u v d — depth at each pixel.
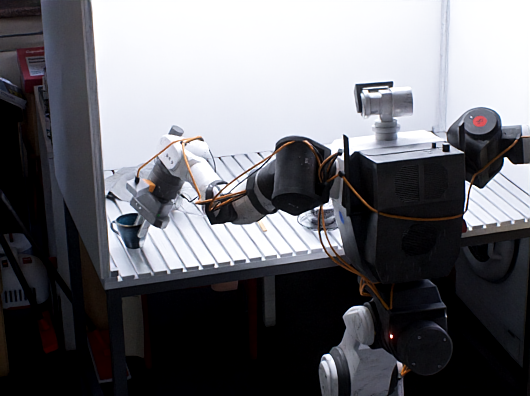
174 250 3.481
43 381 4.441
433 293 2.958
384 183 2.785
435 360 2.893
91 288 4.690
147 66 3.916
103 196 3.222
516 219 3.604
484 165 2.976
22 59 5.163
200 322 4.817
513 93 3.775
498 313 4.536
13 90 5.220
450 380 4.402
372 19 4.075
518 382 3.954
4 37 5.479
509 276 4.417
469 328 4.738
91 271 4.667
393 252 2.860
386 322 2.927
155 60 3.917
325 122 4.155
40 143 5.070
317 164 2.935
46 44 3.748
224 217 3.076
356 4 4.041
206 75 3.981
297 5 3.986
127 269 3.350
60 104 3.620
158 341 4.689
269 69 4.034
